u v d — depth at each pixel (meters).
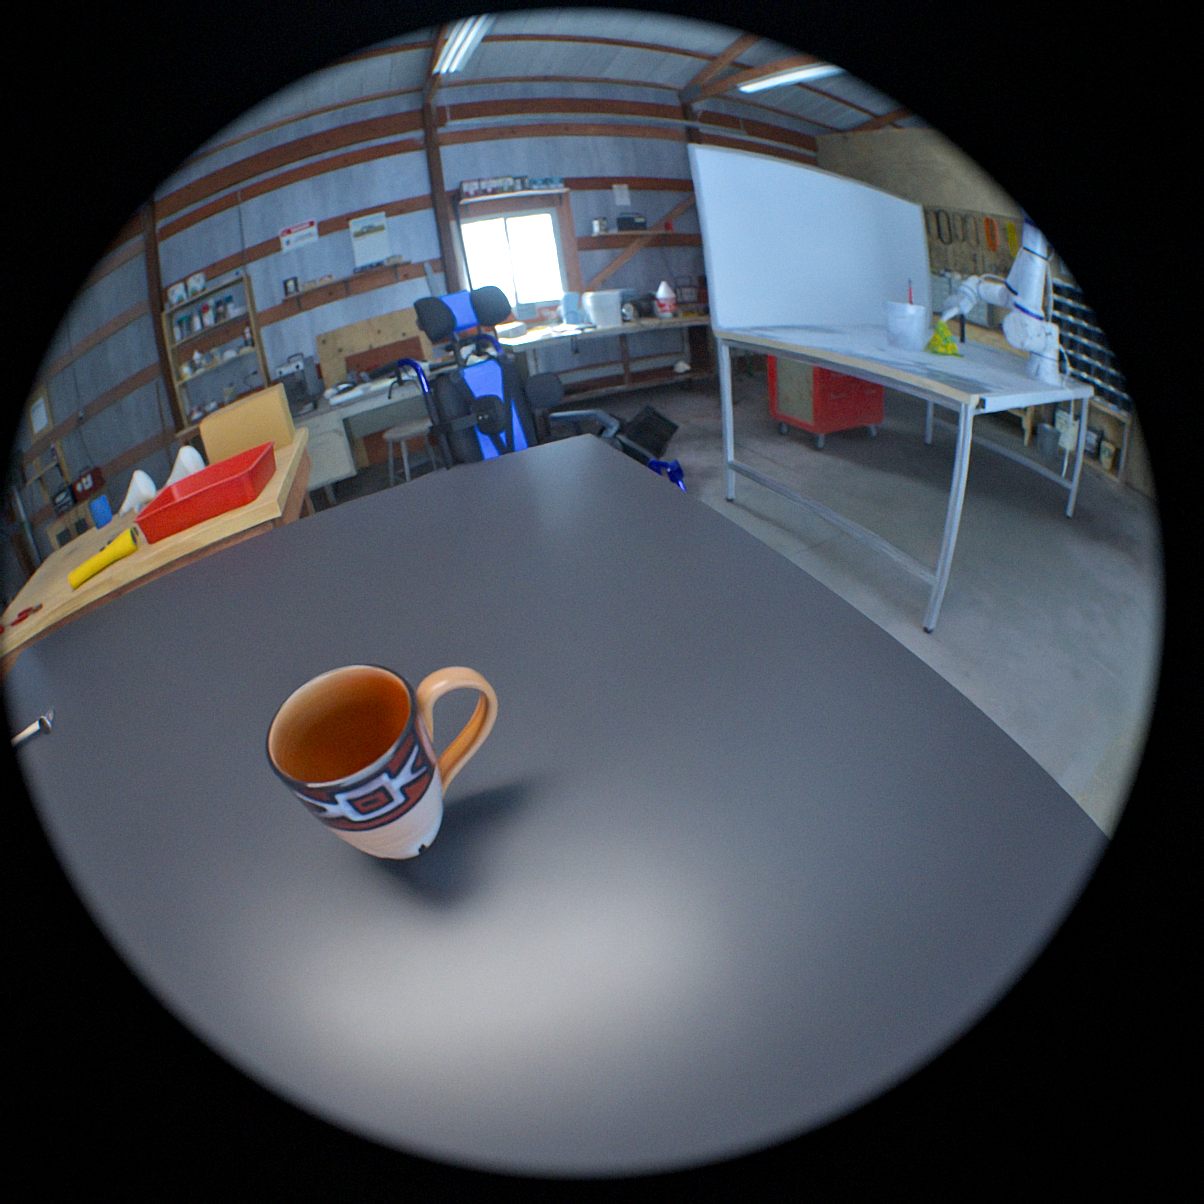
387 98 2.560
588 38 2.224
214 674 0.461
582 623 0.462
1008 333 1.406
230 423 1.199
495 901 0.258
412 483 0.821
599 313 3.499
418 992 0.209
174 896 0.241
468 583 0.541
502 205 3.488
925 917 0.196
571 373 4.150
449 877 0.273
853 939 0.202
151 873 0.254
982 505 2.294
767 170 1.797
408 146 2.899
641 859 0.272
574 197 3.673
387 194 3.113
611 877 0.265
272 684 0.439
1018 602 1.610
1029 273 1.136
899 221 2.156
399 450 3.986
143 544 0.901
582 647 0.435
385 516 0.724
